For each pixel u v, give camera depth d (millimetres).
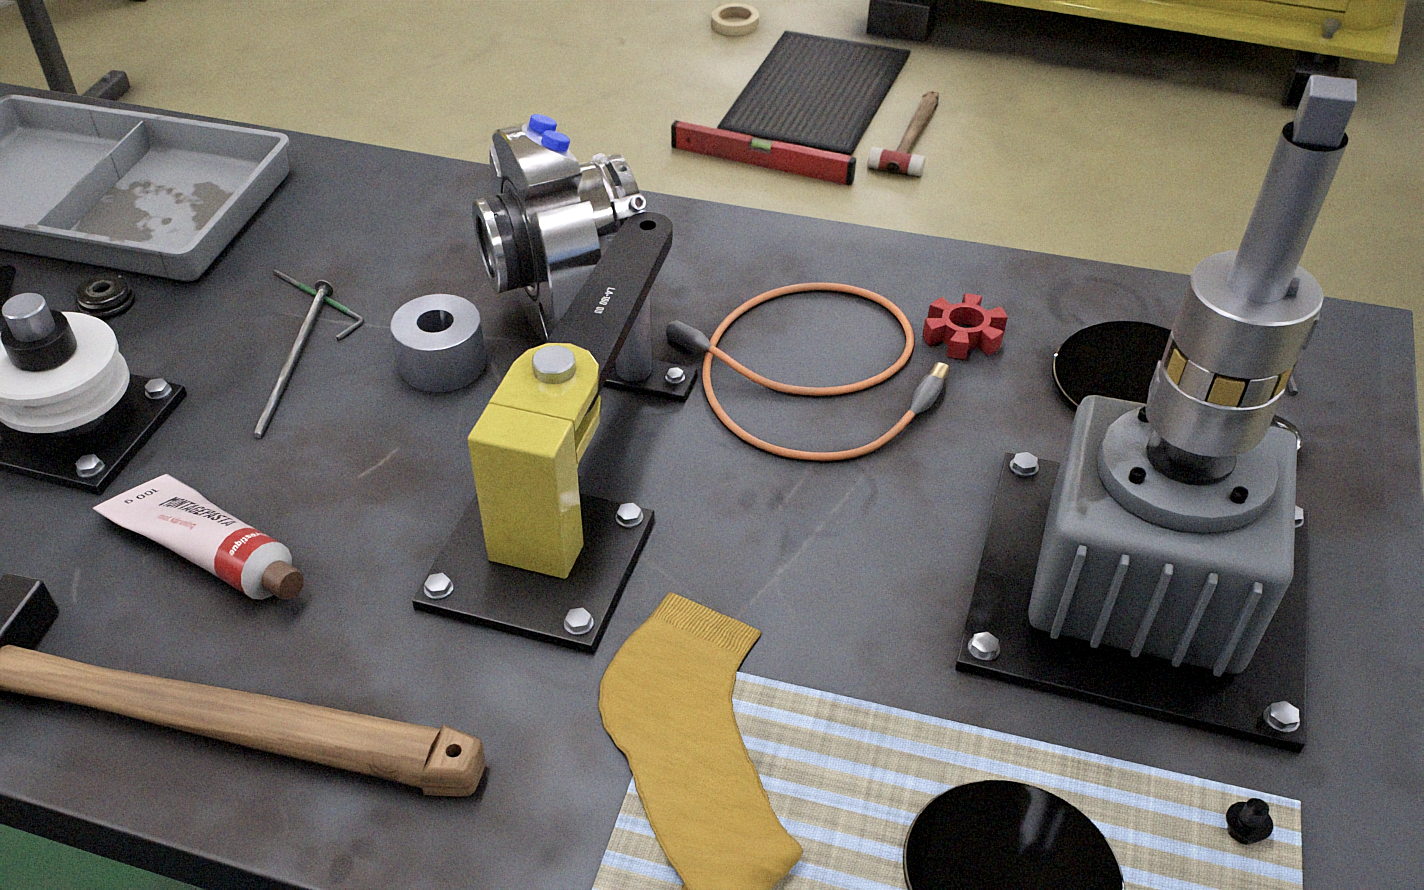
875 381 847
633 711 681
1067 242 2481
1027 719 674
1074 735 666
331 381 874
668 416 839
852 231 965
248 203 991
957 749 661
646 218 823
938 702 683
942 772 652
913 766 655
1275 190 535
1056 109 2794
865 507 778
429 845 637
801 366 867
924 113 2757
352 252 971
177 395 859
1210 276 582
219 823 651
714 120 2822
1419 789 639
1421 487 772
